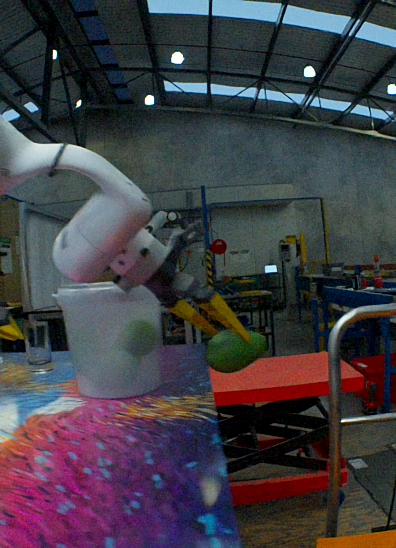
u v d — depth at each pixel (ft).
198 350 3.686
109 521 1.020
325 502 5.222
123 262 1.946
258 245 35.902
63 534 0.930
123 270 1.976
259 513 5.397
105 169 1.571
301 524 4.937
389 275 13.952
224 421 5.338
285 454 5.387
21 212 10.025
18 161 1.456
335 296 12.683
